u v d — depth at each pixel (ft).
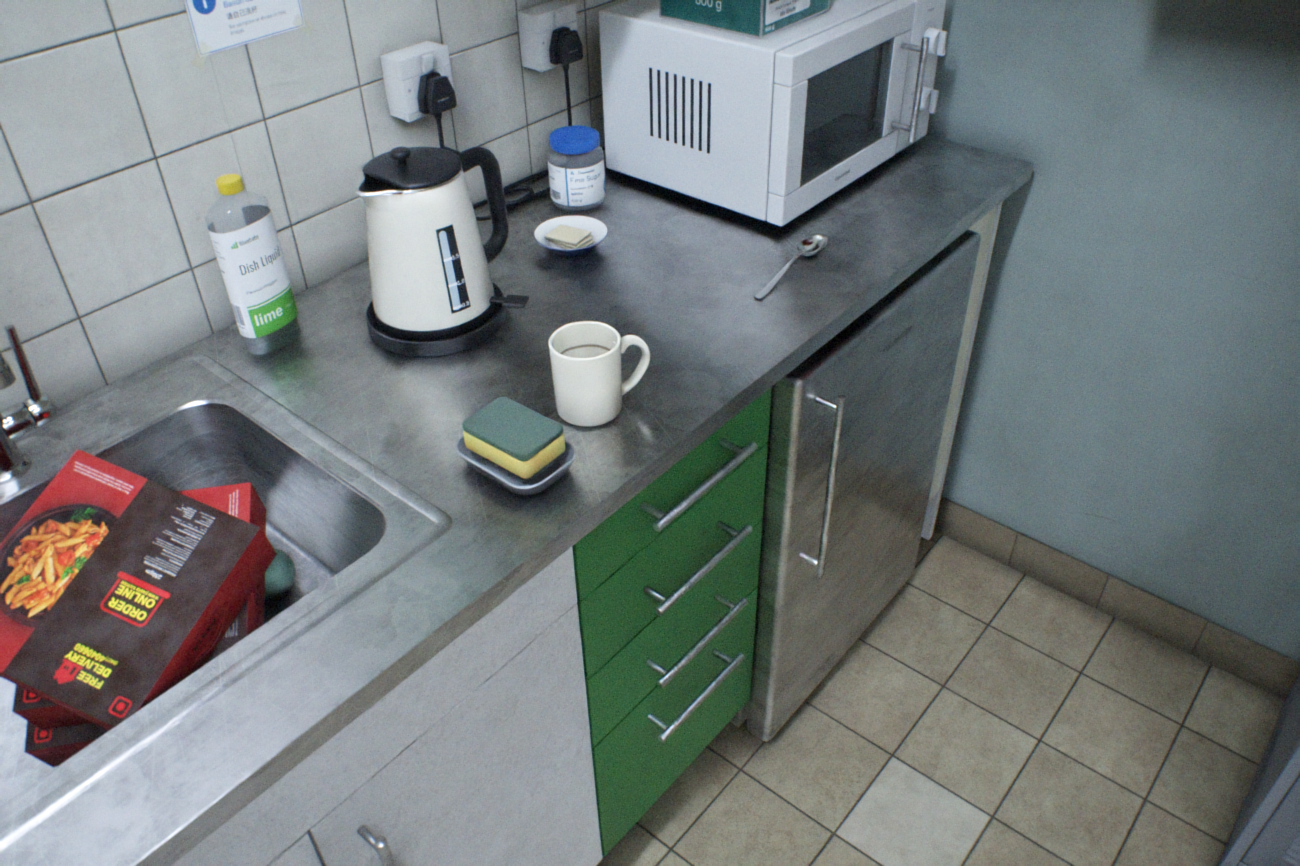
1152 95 5.073
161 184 3.913
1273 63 4.644
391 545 3.255
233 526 3.104
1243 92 4.790
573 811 4.514
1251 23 4.623
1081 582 6.859
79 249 3.760
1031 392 6.416
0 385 2.819
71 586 2.964
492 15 4.861
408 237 3.877
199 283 4.210
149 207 3.911
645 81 5.004
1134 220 5.448
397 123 4.679
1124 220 5.485
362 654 2.911
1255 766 5.877
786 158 4.682
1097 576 6.746
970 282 5.517
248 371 4.073
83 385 3.980
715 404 3.844
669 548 4.236
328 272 4.707
